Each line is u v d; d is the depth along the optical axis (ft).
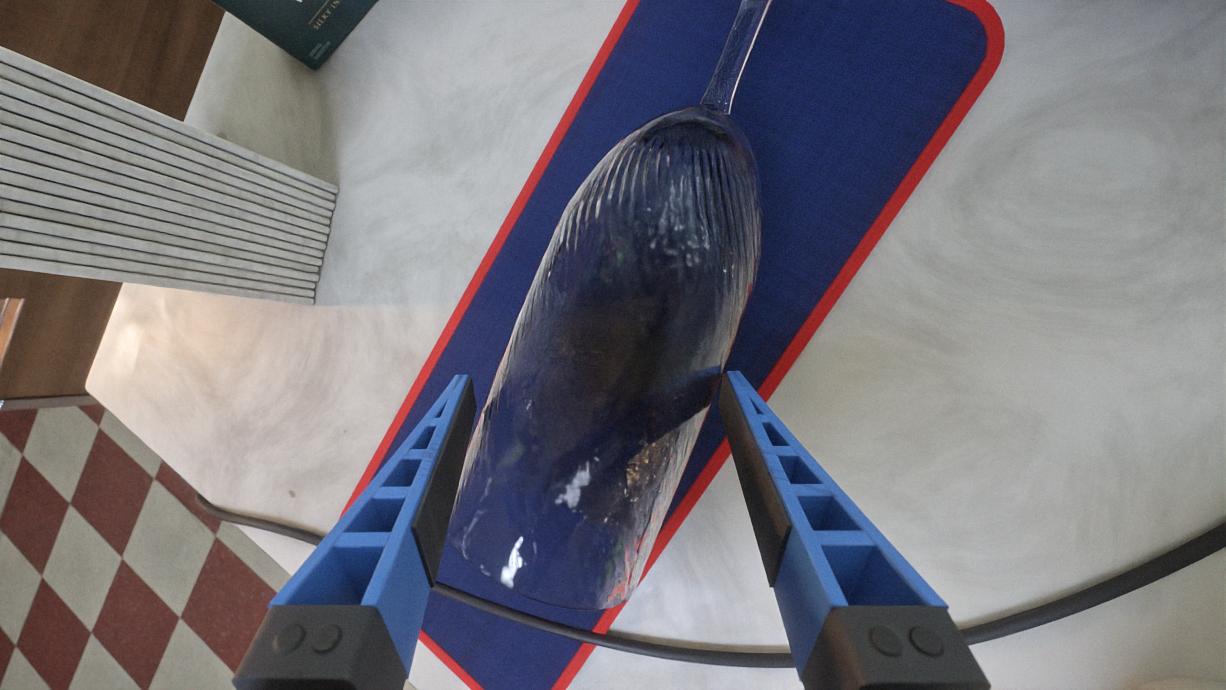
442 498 0.415
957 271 0.567
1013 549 0.549
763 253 0.621
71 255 0.542
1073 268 0.535
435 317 0.777
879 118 0.583
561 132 0.704
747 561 0.634
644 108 0.668
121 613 5.471
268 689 0.273
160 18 1.687
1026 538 0.546
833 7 0.599
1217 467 0.498
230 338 0.908
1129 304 0.520
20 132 0.481
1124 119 0.523
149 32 1.681
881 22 0.583
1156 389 0.513
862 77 0.589
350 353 0.826
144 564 5.364
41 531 5.913
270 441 0.877
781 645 0.621
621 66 0.678
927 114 0.568
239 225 0.697
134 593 5.409
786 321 0.612
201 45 1.819
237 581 4.952
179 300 0.949
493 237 0.747
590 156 0.691
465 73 0.764
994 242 0.557
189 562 5.157
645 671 0.672
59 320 1.870
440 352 0.761
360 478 0.818
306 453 0.852
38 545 5.929
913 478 0.579
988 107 0.559
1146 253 0.517
